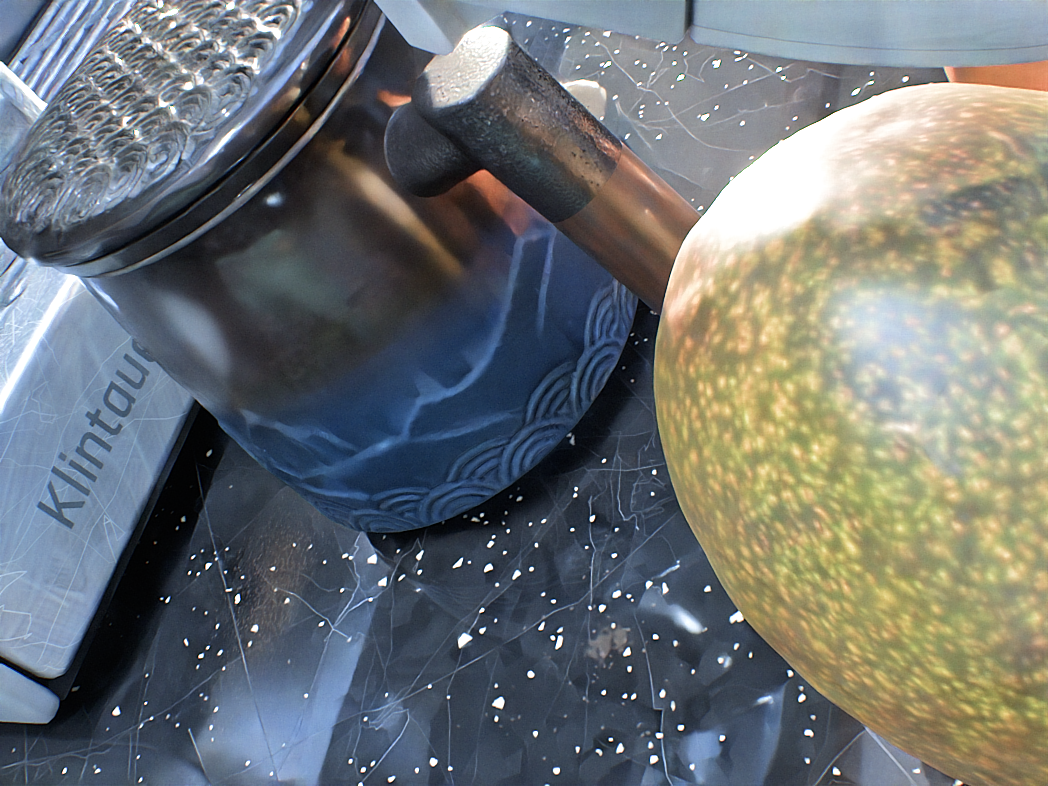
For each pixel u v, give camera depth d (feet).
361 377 0.728
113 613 1.035
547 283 0.757
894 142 0.454
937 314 0.403
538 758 0.709
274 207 0.663
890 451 0.405
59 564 0.912
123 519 0.960
